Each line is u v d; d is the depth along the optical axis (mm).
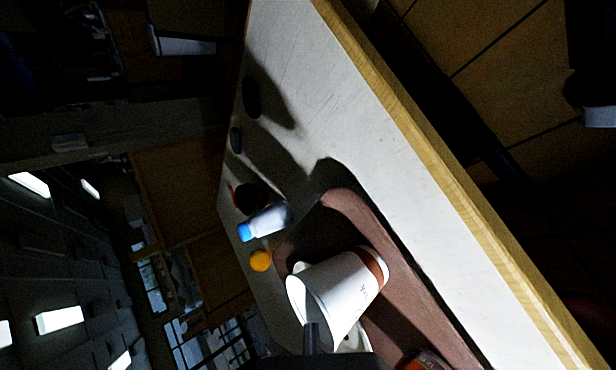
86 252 5428
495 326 206
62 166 5962
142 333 7474
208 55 2570
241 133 576
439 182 207
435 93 842
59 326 3501
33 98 5423
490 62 714
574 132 620
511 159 730
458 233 207
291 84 341
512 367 205
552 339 174
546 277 768
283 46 328
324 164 336
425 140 208
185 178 2572
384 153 244
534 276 184
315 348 188
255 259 661
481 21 701
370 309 351
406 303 284
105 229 7579
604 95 450
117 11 2533
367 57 231
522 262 185
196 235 2379
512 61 674
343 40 243
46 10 3887
